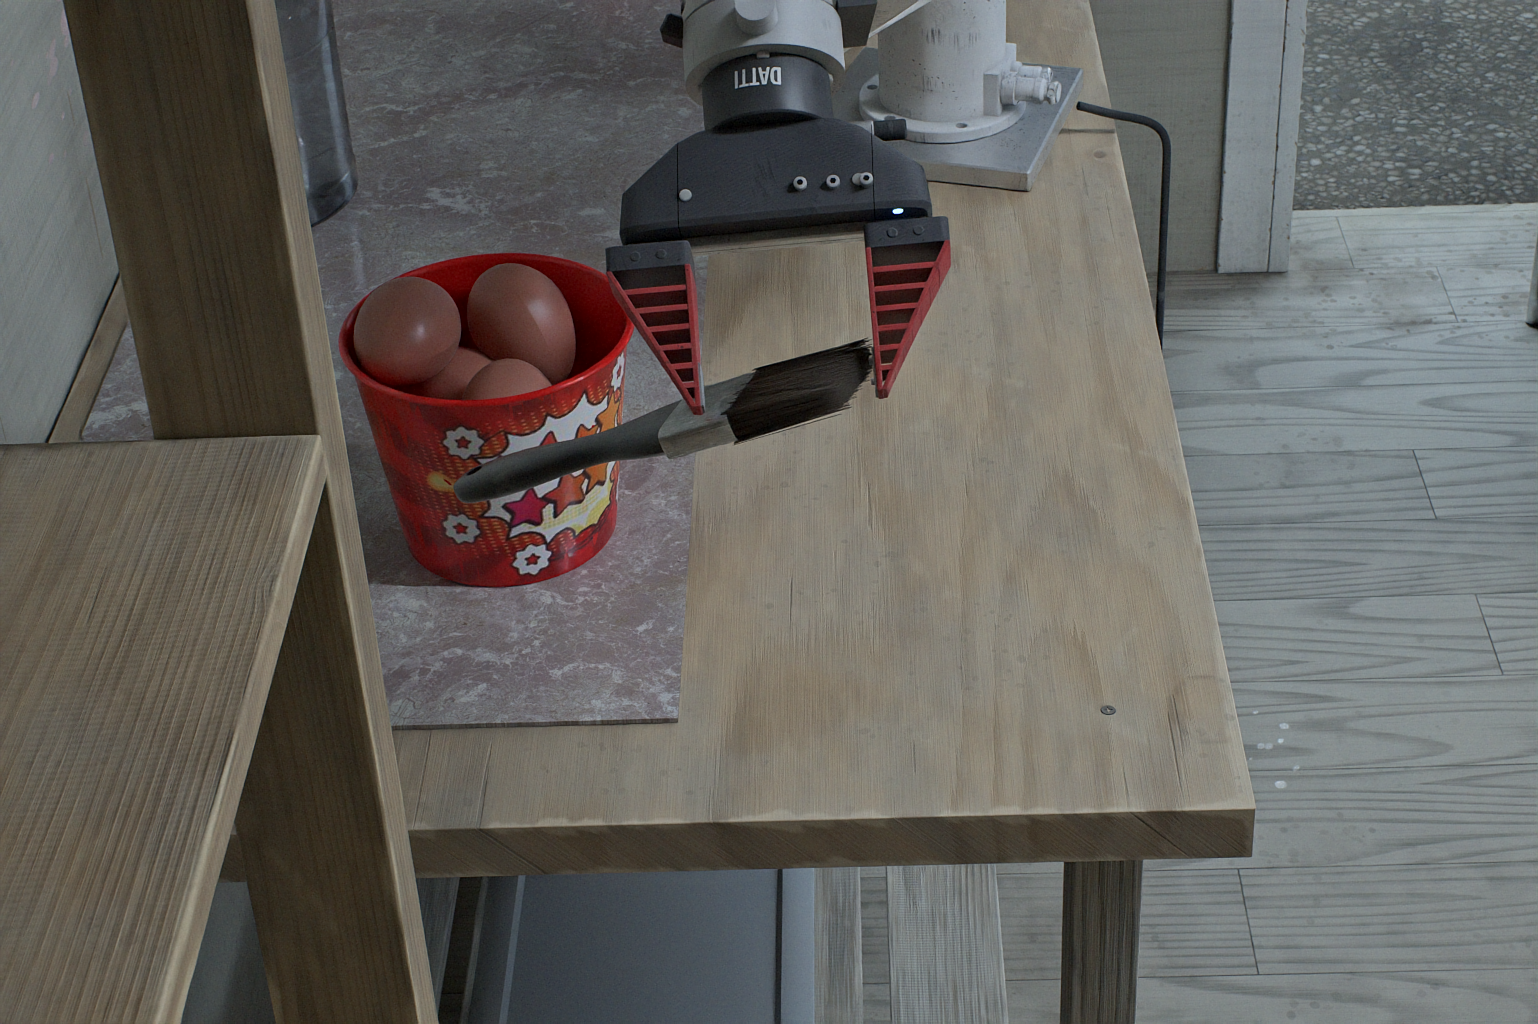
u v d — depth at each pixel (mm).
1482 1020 2340
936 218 1210
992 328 1787
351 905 1143
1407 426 3119
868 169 1216
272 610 917
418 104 2097
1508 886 2477
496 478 1278
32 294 1710
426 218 1941
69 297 1790
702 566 1577
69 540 955
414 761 1440
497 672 1496
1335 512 2983
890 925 2121
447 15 2235
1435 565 2893
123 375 1778
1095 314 1796
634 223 1218
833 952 2098
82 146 1830
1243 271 3426
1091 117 2037
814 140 1222
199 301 975
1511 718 2676
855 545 1588
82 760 853
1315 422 3135
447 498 1521
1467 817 2558
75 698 879
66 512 970
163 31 915
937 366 1750
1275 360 3251
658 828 1392
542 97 2098
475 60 2160
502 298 1554
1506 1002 2357
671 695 1472
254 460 993
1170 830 1390
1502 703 2696
